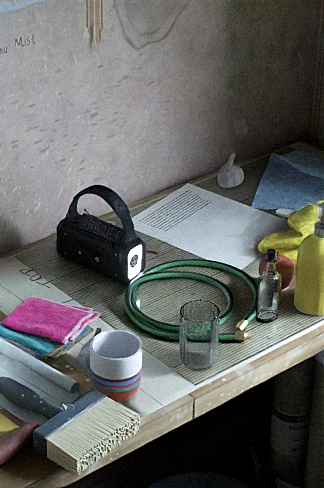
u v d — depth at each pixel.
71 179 2.565
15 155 2.447
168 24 2.568
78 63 2.457
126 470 3.047
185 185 2.739
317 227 2.275
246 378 2.202
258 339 2.269
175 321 2.312
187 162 2.765
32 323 2.260
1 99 2.372
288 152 2.878
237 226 2.598
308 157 2.855
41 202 2.538
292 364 2.275
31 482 1.948
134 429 2.031
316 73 2.901
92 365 2.085
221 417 3.215
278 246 2.473
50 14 2.367
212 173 2.792
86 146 2.556
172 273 2.426
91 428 1.999
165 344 2.252
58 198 2.563
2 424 2.054
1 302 2.358
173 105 2.668
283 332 2.288
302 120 2.959
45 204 2.547
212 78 2.711
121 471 3.040
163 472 3.129
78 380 2.163
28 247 2.522
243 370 2.193
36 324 2.257
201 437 3.176
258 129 2.872
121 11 2.475
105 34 2.471
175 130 2.702
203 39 2.648
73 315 2.285
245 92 2.795
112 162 2.620
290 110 2.917
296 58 2.860
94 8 2.428
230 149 2.838
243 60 2.751
